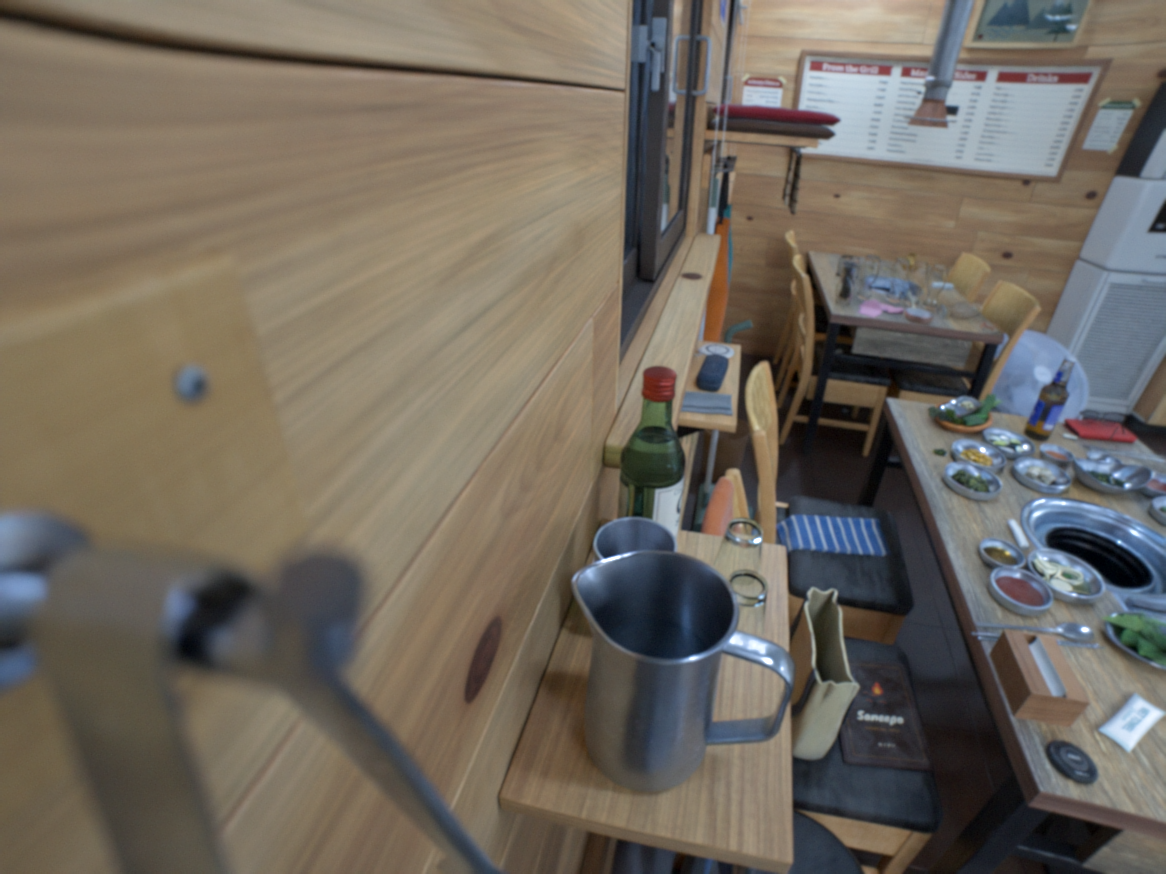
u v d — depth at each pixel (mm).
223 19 114
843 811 980
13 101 84
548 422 412
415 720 257
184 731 58
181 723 58
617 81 467
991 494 1254
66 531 79
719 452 2476
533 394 375
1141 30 2553
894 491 2532
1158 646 889
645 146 1008
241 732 148
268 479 123
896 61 2797
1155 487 1315
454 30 205
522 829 501
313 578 53
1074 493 1304
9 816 80
